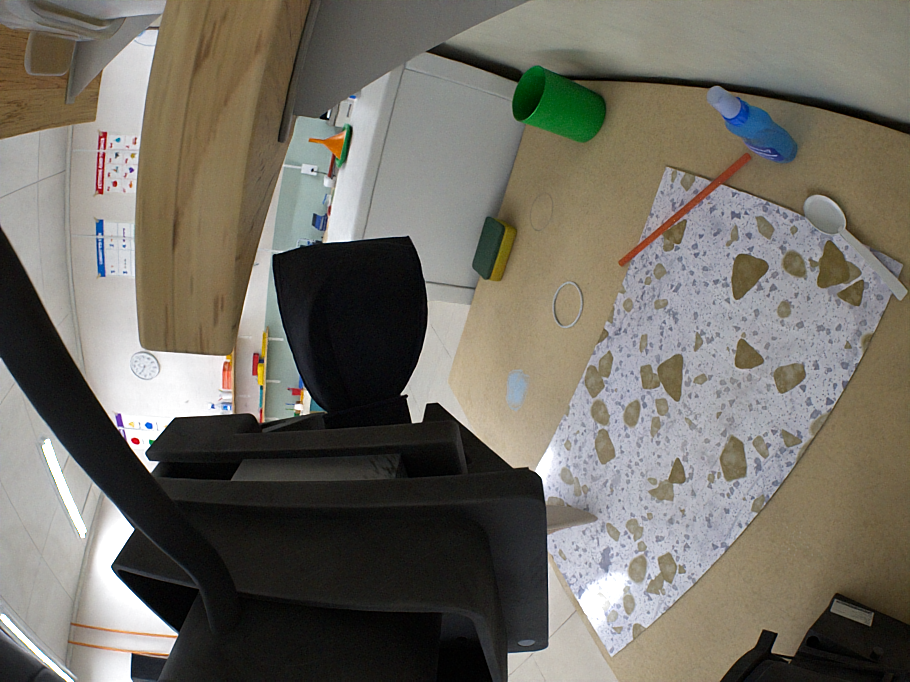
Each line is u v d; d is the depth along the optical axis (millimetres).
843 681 98
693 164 365
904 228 180
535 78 489
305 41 112
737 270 321
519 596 85
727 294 331
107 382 3239
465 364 809
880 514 183
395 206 687
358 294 143
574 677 1351
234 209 57
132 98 2261
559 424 540
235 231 59
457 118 642
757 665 148
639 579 383
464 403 801
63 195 2328
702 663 288
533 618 90
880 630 141
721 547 305
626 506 418
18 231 1786
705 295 353
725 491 313
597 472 466
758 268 301
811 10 135
